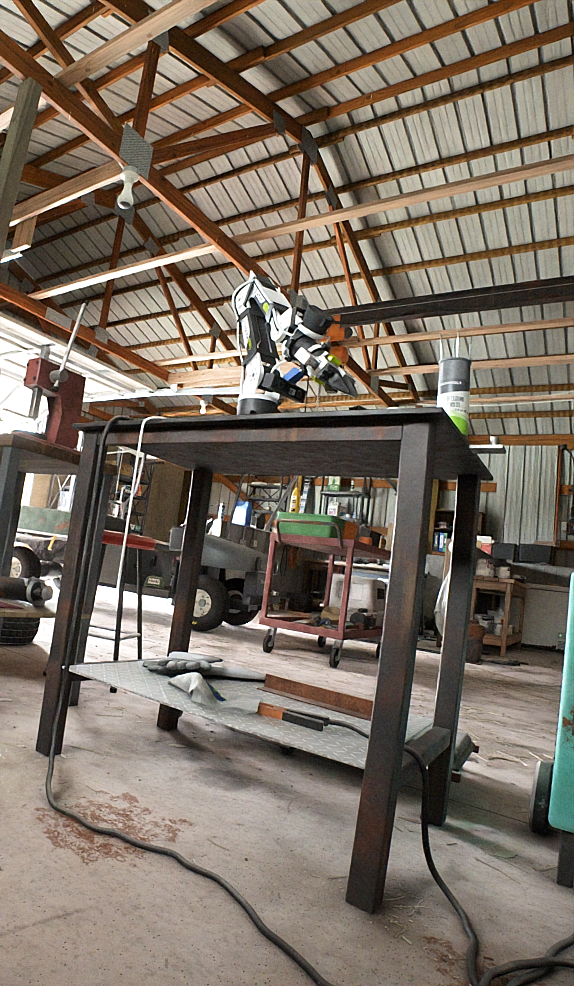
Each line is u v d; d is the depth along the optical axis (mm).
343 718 1255
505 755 1904
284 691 1453
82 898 821
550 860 1115
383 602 5970
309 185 5934
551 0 3534
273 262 7119
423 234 5962
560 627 6857
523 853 1139
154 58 3482
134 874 911
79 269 8401
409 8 3635
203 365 9575
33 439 1864
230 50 4086
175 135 5387
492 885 993
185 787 1325
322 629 3568
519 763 1820
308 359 1101
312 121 5083
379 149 5289
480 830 1243
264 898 885
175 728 1797
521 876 1036
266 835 1119
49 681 1432
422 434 974
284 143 5590
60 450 1811
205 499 1879
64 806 1130
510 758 1871
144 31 2523
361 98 4792
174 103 4834
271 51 4033
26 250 8381
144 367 7211
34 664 2449
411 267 6328
